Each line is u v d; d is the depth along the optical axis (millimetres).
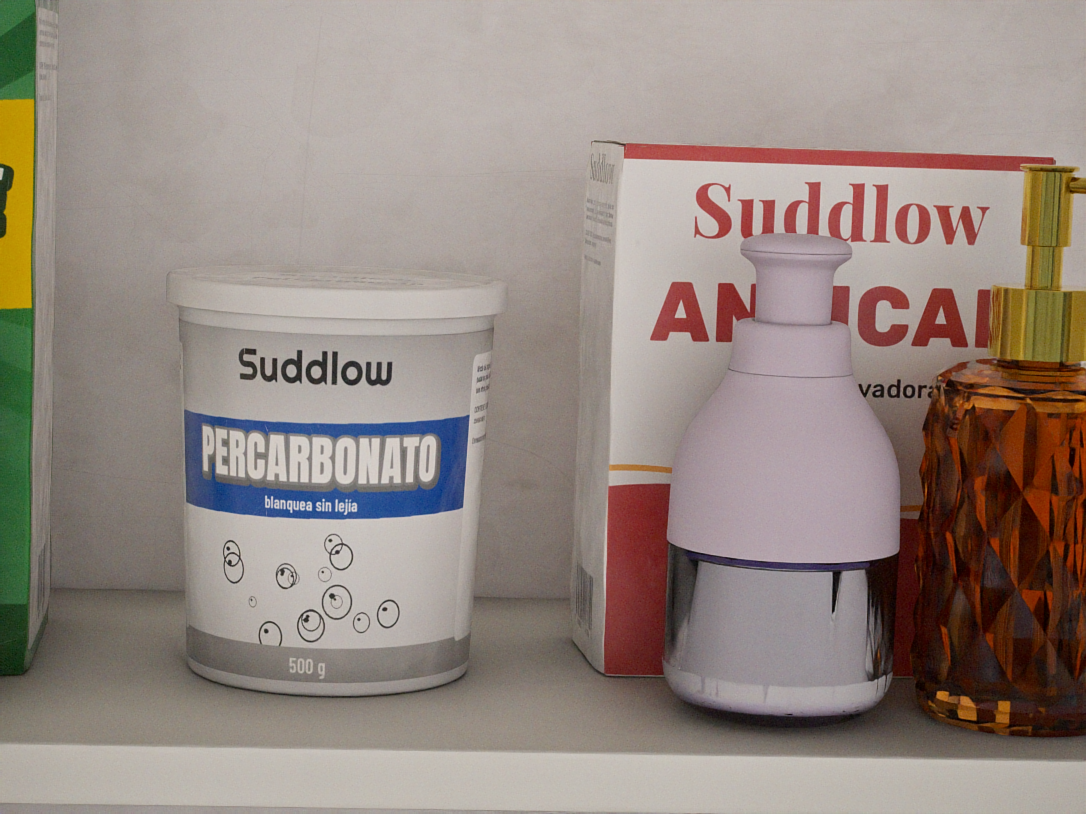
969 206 872
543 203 995
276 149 986
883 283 871
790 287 808
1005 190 873
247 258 990
